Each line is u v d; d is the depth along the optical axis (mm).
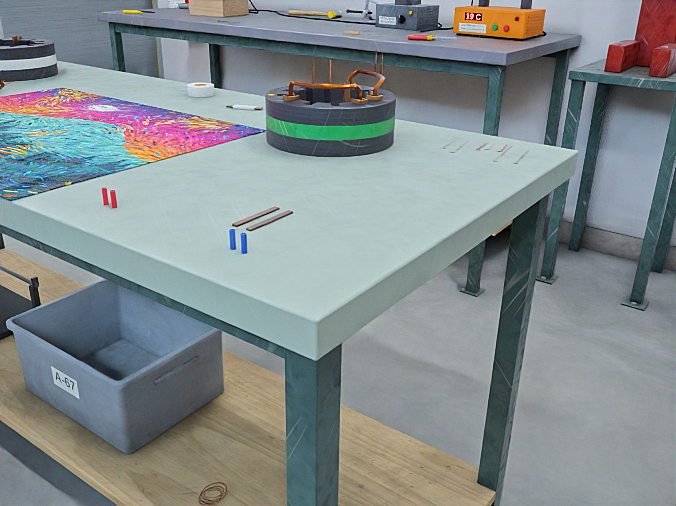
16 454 1635
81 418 1391
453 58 2172
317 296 558
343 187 823
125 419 1289
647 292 2510
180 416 1418
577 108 2321
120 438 1315
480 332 2216
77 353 1614
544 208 1041
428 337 2180
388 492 1246
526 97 2832
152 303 1590
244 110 1221
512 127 2912
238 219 717
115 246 658
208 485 1239
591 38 2603
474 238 750
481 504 1223
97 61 3796
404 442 1376
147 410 1330
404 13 2649
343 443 1369
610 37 2561
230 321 587
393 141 1021
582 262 2749
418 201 781
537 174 890
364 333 2195
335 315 543
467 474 1294
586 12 2583
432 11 2705
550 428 1767
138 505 1205
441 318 2297
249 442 1367
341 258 629
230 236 637
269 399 1500
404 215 738
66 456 1318
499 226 807
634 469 1630
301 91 1043
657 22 2319
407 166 912
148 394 1321
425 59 2282
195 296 606
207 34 2850
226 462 1311
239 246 650
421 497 1236
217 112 1201
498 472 1234
